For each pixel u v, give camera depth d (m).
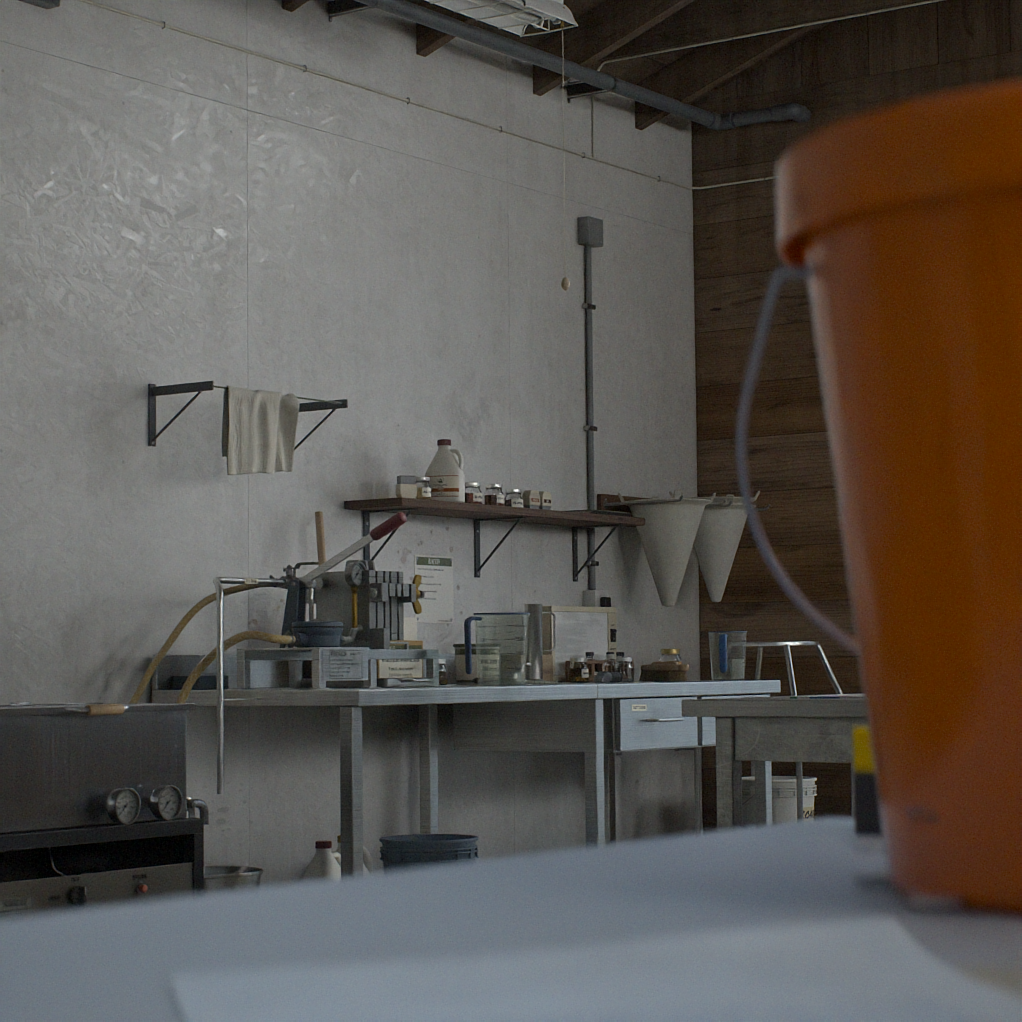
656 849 1.108
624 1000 0.603
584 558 7.603
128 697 5.879
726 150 8.205
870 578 0.844
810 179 0.838
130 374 5.938
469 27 6.900
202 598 6.117
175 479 6.055
